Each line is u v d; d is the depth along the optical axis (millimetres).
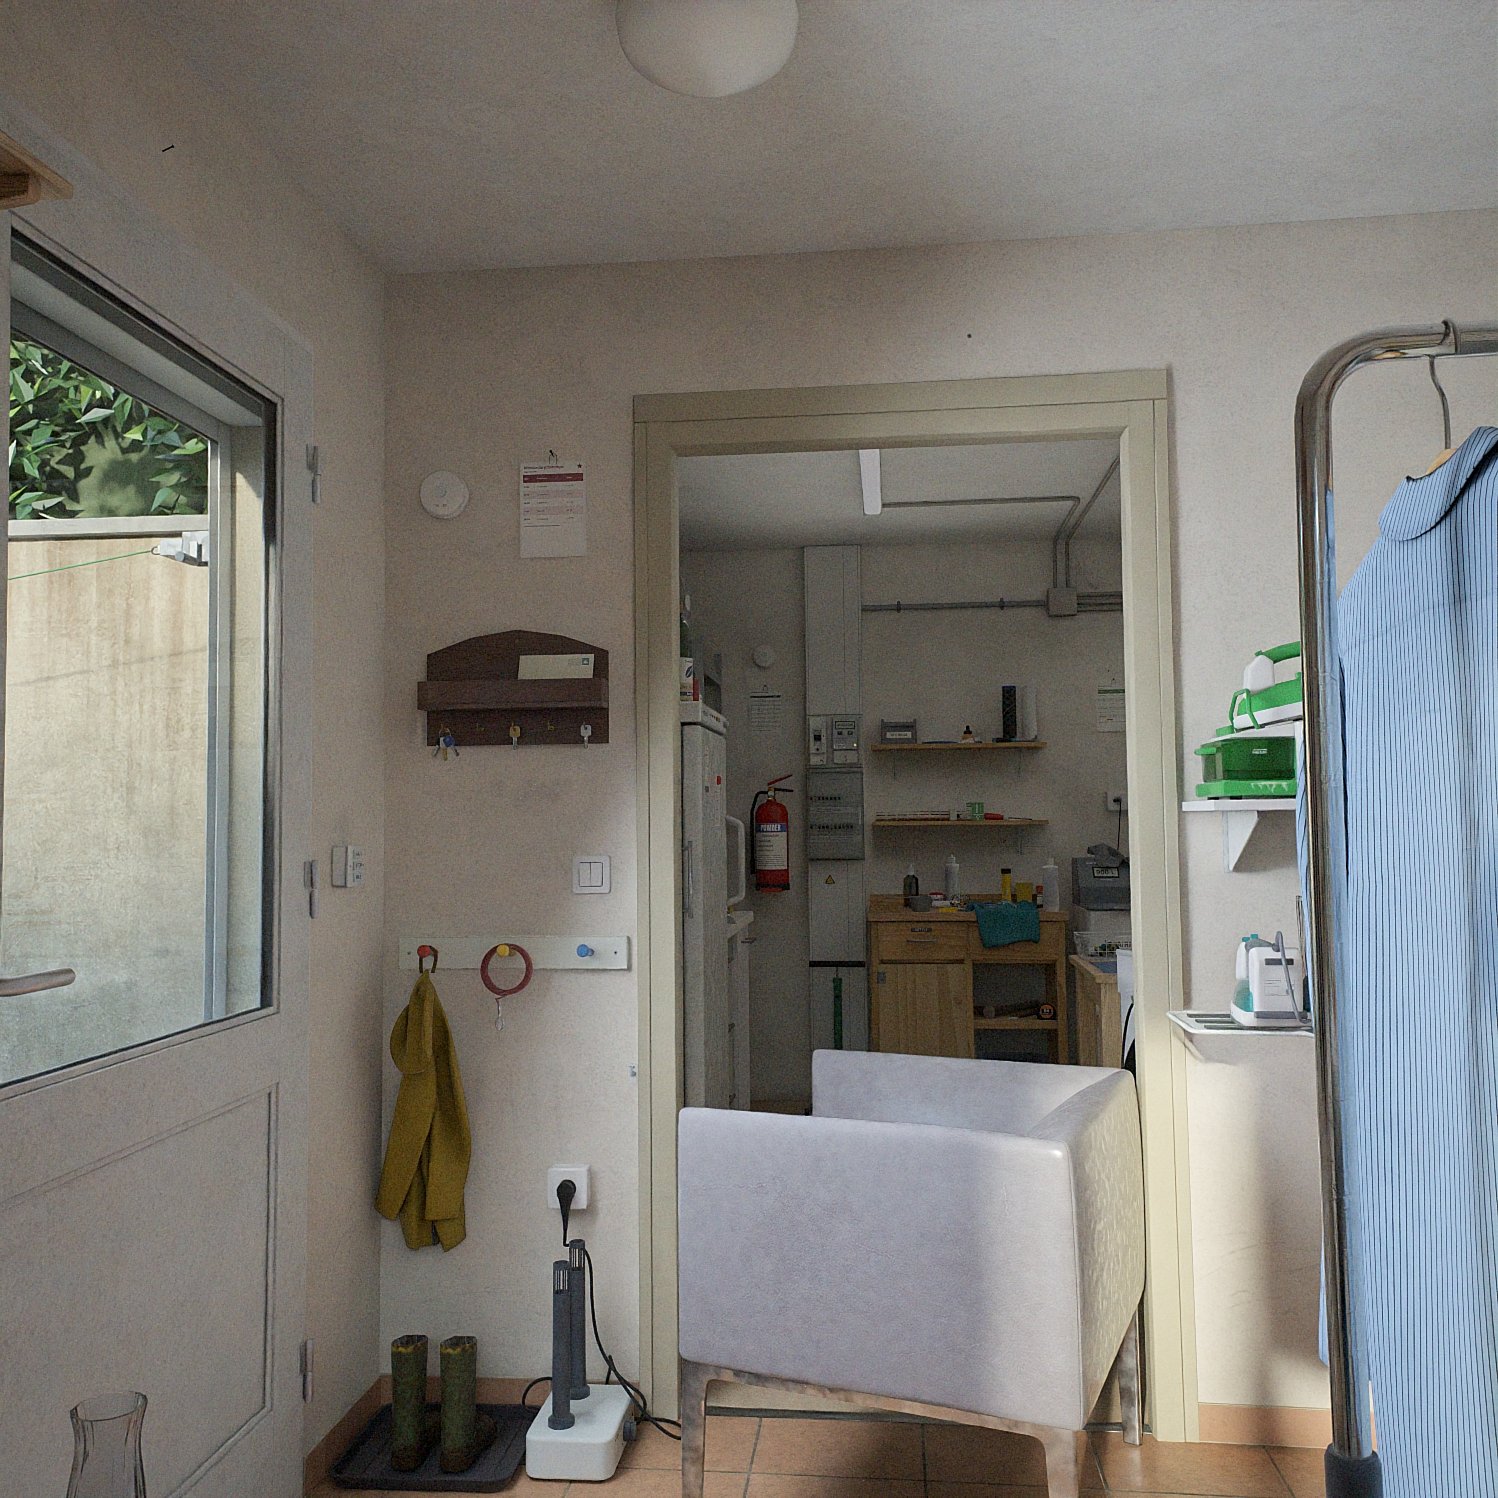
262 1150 2364
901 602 6018
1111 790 5877
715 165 2531
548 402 2961
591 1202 2859
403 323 3006
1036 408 2836
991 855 5918
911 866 5780
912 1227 2193
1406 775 1014
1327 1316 948
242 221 2359
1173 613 2794
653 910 2868
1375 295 2784
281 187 2514
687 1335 2357
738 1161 2327
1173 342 2823
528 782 2922
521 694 2858
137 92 2041
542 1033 2890
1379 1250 1046
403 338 3004
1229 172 2591
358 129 2394
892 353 2885
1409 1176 1010
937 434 2857
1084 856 5875
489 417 2974
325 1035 2635
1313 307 2796
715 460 4581
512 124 2379
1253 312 2808
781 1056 5970
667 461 2915
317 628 2627
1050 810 5901
